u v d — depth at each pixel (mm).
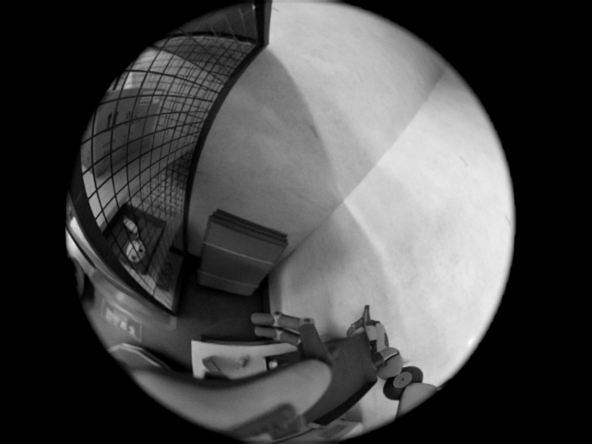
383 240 485
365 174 659
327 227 820
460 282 130
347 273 584
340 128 476
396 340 238
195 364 147
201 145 397
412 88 233
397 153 496
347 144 533
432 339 118
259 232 793
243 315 926
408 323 242
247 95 335
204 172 523
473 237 121
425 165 348
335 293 592
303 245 963
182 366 278
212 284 903
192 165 441
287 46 181
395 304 328
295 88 340
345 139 515
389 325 301
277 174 607
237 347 273
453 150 193
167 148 268
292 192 688
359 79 290
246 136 459
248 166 555
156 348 244
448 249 217
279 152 534
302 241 985
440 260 237
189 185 499
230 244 743
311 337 79
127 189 118
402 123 424
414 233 366
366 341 306
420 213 358
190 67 148
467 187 154
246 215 745
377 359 93
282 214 780
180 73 147
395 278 377
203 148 445
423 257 304
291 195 700
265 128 450
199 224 729
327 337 462
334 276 642
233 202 671
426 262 287
